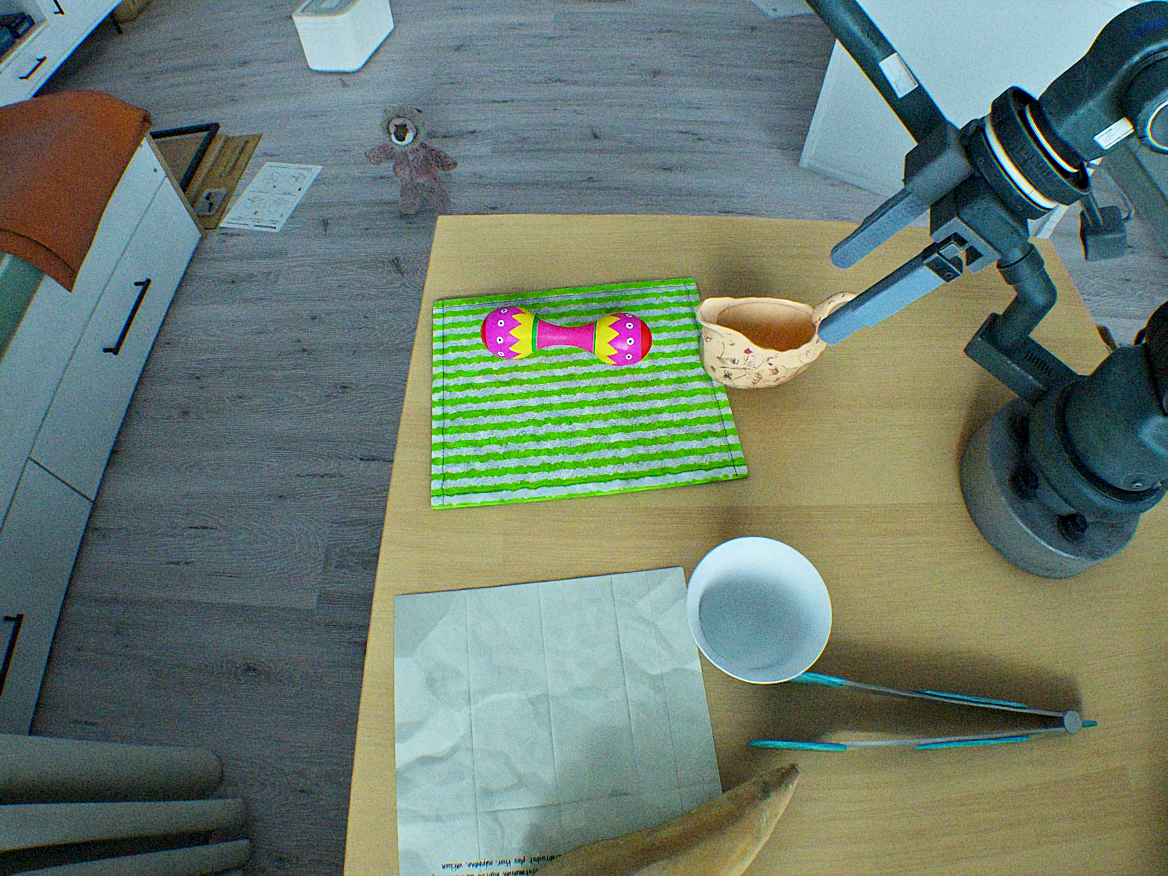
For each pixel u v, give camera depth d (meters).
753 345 0.469
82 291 1.203
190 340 1.501
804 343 0.529
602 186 1.777
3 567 0.979
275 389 1.425
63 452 1.157
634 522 0.477
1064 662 0.414
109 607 1.154
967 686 0.410
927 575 0.453
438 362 0.547
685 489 0.491
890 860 0.354
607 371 0.543
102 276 1.266
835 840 0.362
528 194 1.759
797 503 0.485
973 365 0.554
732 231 0.637
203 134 1.962
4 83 1.822
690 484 0.493
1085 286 1.623
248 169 1.847
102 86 2.203
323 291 1.577
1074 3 1.130
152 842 0.768
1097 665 0.411
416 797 0.378
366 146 1.887
